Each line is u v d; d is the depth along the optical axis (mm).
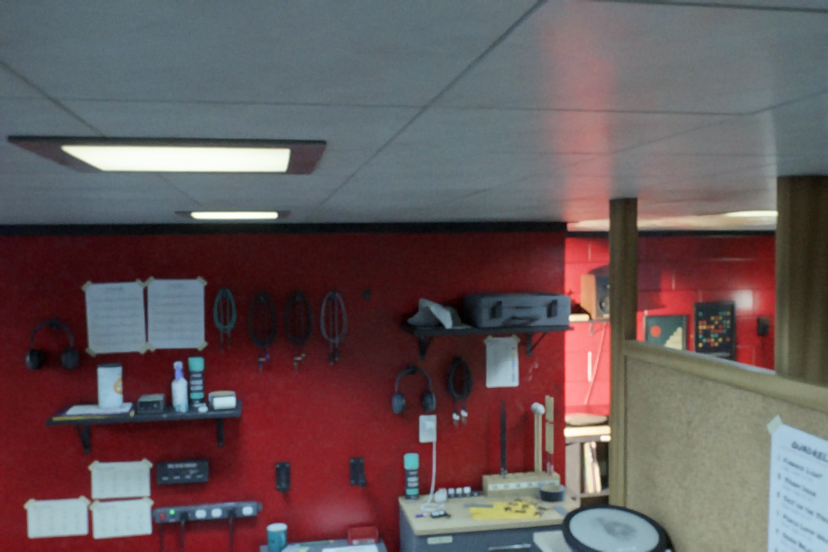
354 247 3382
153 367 3252
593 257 5385
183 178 1324
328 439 3399
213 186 1484
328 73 560
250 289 3310
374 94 637
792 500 1355
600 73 570
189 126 785
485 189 1642
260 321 3323
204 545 3323
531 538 3133
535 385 3560
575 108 711
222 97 642
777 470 1393
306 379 3370
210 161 1048
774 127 840
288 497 3378
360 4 405
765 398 1425
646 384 1875
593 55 517
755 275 5615
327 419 3394
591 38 475
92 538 3239
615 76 580
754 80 599
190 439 3293
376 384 3426
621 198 1972
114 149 917
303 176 1310
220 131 819
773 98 673
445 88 626
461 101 672
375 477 3444
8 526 3177
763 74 578
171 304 3253
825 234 1415
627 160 1136
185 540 3307
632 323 1978
